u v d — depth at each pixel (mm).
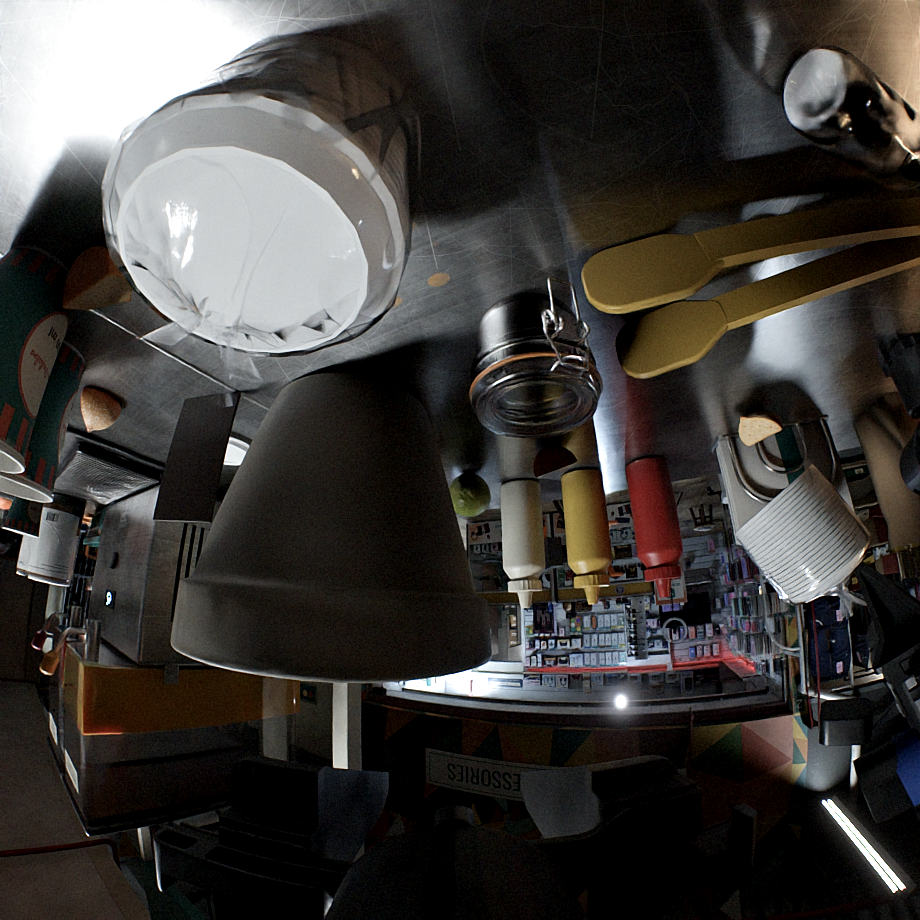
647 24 72
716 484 3511
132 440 386
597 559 433
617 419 358
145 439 385
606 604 3779
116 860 930
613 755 2953
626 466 469
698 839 65
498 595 4310
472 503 465
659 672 4652
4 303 110
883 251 116
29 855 589
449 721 3820
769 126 96
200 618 172
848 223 108
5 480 191
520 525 491
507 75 99
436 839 57
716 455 442
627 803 72
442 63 94
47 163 88
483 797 3309
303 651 163
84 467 429
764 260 165
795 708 2312
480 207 158
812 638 2418
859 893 1032
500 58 92
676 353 199
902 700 146
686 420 355
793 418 338
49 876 555
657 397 316
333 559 196
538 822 111
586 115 111
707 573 4983
